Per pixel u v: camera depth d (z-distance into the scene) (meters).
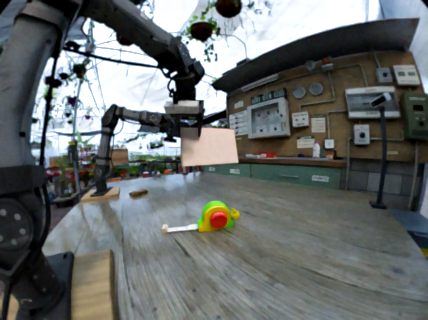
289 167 0.904
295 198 0.451
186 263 0.174
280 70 1.239
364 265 0.092
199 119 0.393
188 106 0.280
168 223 0.305
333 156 0.796
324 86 0.883
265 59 1.107
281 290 0.111
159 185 0.760
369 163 0.721
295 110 1.194
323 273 0.115
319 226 0.237
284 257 0.171
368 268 0.083
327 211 0.301
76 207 0.322
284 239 0.220
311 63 0.848
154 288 0.118
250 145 1.746
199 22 0.905
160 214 0.356
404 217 0.315
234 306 0.099
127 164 4.637
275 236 0.235
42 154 0.070
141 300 0.095
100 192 0.472
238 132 1.867
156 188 0.682
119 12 0.074
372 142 0.633
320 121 1.007
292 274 0.132
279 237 0.229
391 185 0.538
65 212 1.429
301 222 0.272
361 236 0.153
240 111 1.799
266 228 0.271
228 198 0.506
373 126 0.600
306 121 1.080
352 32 0.352
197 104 0.283
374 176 0.685
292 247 0.191
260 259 0.176
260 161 1.095
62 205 1.666
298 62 1.011
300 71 1.028
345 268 0.106
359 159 0.802
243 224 0.299
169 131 0.526
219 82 1.708
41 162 0.069
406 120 0.307
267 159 1.039
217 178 0.983
